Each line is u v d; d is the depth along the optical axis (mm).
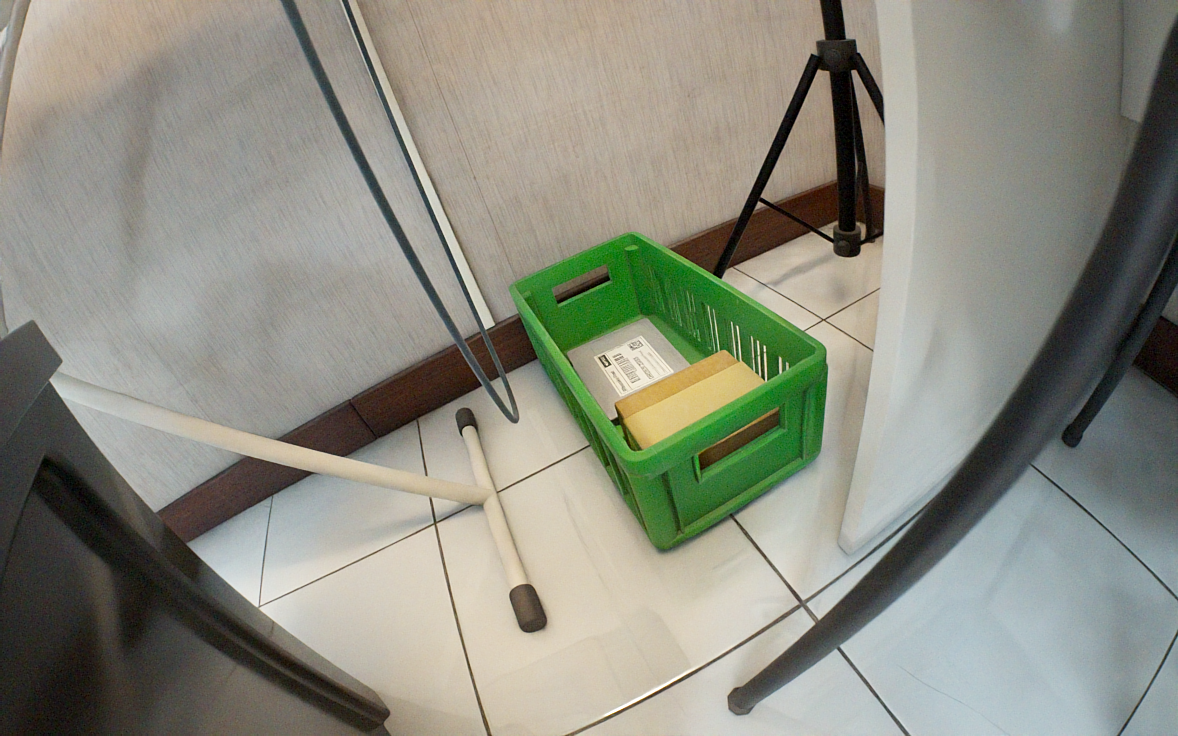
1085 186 261
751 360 514
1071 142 217
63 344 409
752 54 619
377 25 426
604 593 431
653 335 678
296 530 603
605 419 392
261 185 468
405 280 616
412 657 420
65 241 355
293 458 402
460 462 623
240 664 224
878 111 417
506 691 376
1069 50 168
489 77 516
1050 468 362
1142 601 223
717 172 715
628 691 354
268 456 388
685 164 687
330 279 570
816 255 776
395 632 446
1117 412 363
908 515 394
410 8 429
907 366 245
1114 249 63
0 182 254
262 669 248
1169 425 314
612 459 447
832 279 710
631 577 437
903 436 294
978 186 191
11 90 206
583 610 423
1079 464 348
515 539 506
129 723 93
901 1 123
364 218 549
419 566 508
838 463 464
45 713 56
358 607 480
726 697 328
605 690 359
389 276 604
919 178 170
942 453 359
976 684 260
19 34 115
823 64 431
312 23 391
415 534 546
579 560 466
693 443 362
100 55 271
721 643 365
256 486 655
